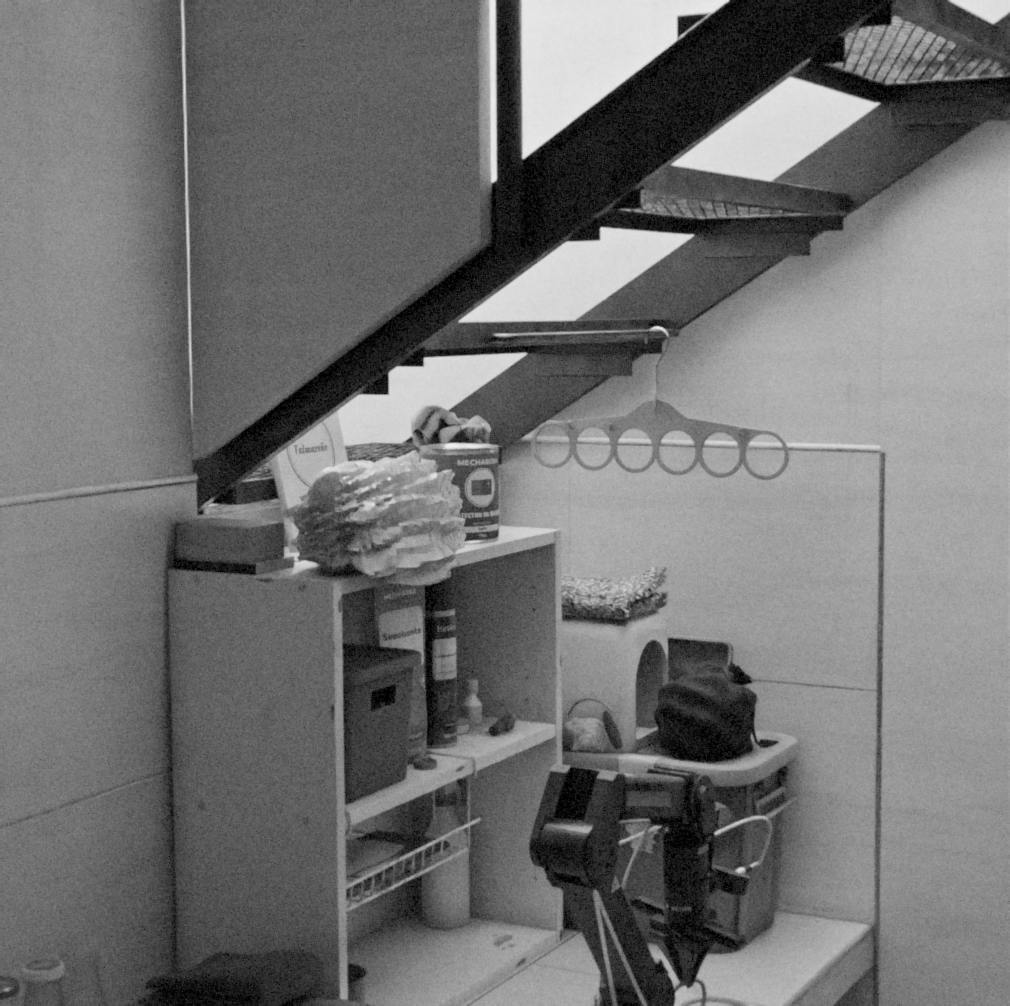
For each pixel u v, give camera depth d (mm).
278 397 2336
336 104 2250
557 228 2171
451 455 2566
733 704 2727
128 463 2290
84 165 2200
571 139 2152
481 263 2223
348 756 2307
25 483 2134
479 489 2577
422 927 2813
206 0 2329
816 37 2002
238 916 2339
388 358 2297
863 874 2865
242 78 2313
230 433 2376
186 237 2372
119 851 2294
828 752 2875
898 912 2842
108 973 2285
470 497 2572
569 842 2093
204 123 2347
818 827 2893
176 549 2369
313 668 2251
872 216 2775
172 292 2352
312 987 2207
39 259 2140
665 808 2243
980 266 2699
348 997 2322
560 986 2613
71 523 2196
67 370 2188
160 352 2336
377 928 2809
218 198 2346
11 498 2106
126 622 2289
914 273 2746
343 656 2421
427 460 2588
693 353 2932
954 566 2755
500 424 3057
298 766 2274
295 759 2275
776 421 2876
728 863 2713
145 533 2315
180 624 2344
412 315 2275
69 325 2188
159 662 2348
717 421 2923
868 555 2817
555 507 3067
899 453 2780
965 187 2700
